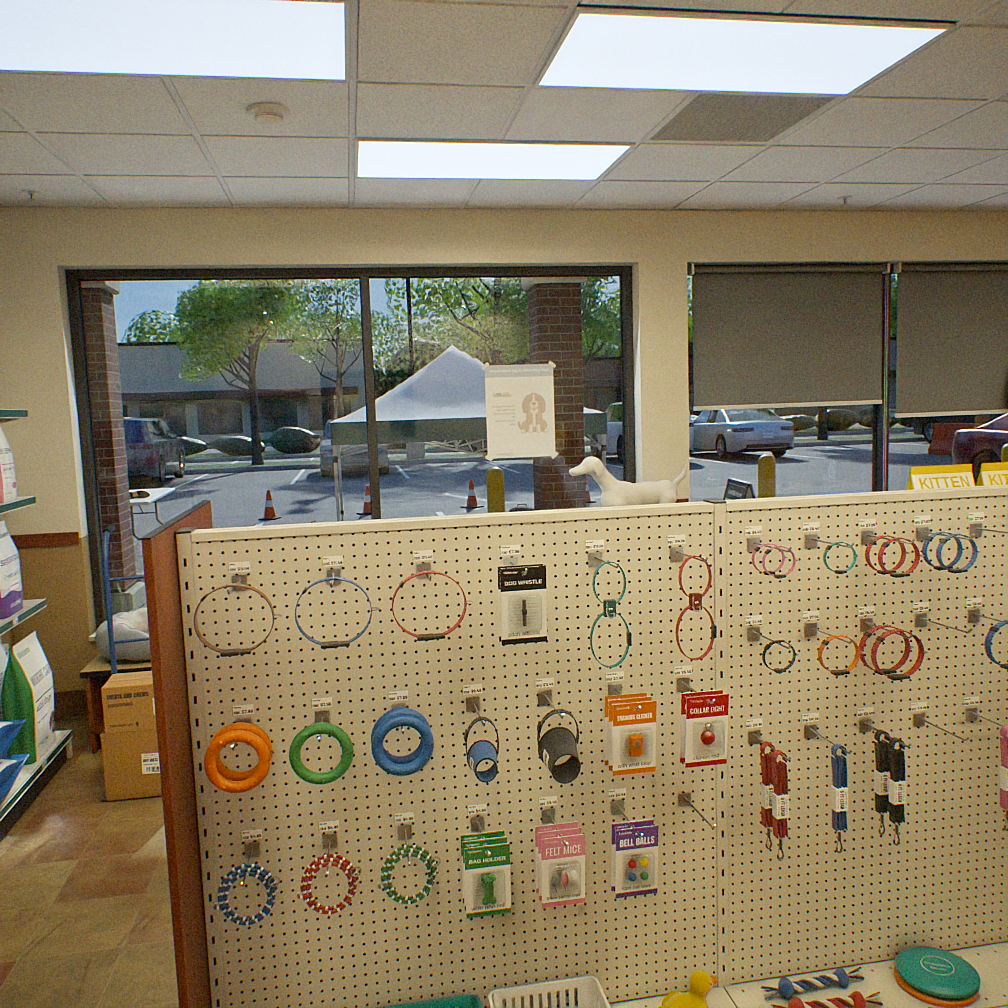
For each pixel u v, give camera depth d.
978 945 2.554
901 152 4.022
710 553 2.070
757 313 5.373
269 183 4.180
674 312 5.172
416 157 3.823
